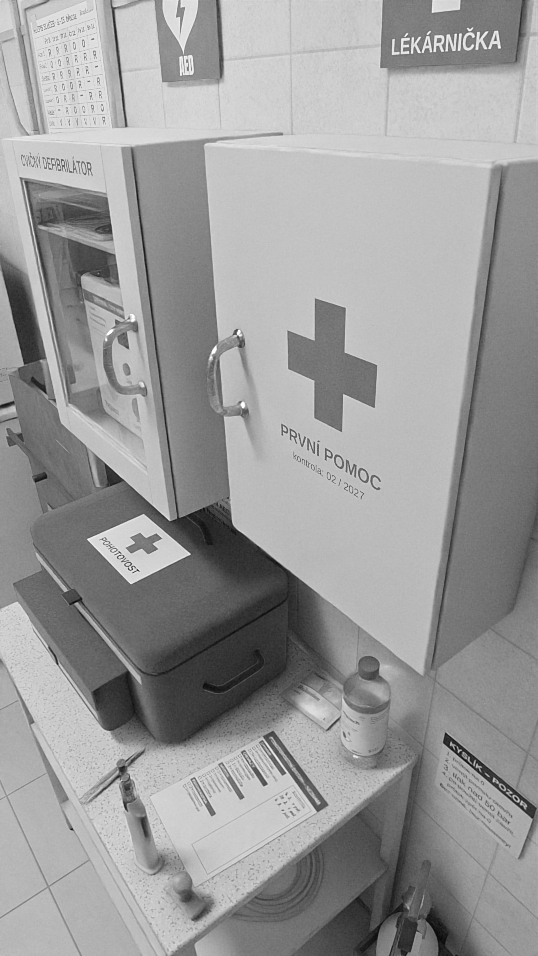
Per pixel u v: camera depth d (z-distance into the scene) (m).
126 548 1.043
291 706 1.031
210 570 0.992
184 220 0.710
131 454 0.933
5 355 1.723
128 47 0.947
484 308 0.449
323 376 0.598
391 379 0.528
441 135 0.583
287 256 0.580
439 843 1.017
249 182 0.586
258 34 0.723
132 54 0.945
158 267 0.714
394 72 0.598
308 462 0.666
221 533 1.078
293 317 0.604
